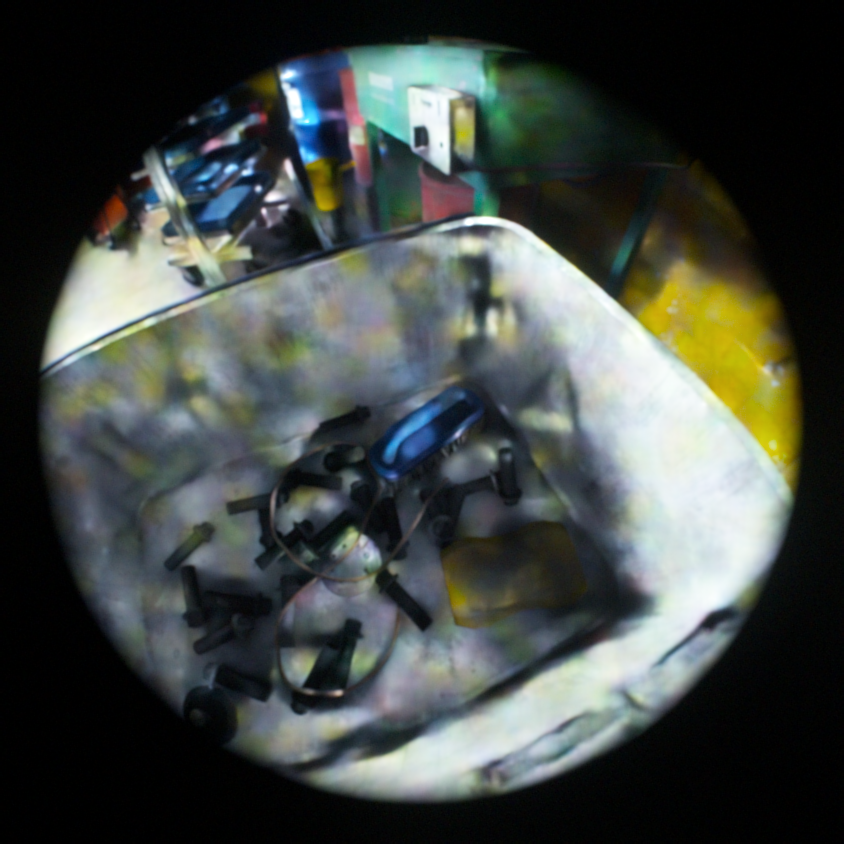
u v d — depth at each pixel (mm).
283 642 303
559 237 1197
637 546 289
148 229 2305
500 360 422
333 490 406
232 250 1544
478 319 412
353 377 414
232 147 1586
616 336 242
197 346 303
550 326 311
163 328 276
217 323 295
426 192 948
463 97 442
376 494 373
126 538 360
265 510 379
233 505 347
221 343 311
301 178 1957
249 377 354
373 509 363
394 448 356
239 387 358
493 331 411
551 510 377
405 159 1299
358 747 256
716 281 727
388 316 367
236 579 353
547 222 1222
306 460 431
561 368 316
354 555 362
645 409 238
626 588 313
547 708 187
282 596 324
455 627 318
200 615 317
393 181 1394
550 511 376
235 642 317
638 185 816
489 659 300
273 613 332
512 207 896
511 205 889
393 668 301
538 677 253
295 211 1901
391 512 369
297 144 3136
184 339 292
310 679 278
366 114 903
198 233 1428
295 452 439
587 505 347
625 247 839
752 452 169
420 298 366
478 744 178
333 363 386
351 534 374
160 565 362
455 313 402
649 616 251
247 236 2000
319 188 1531
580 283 258
